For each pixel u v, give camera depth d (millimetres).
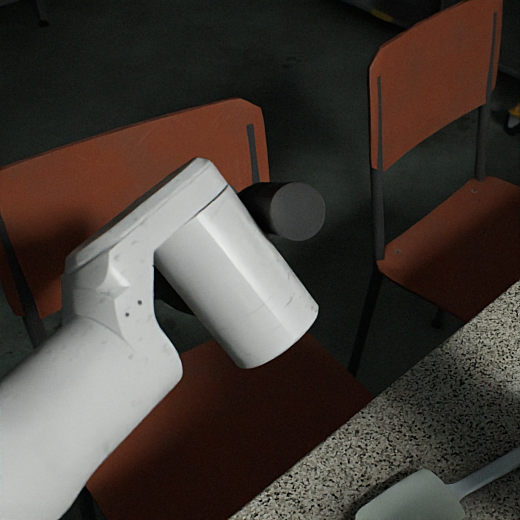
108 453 394
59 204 909
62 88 2580
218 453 1049
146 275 404
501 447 726
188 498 995
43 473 352
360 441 718
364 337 1492
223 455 1047
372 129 1177
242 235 450
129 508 974
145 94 2593
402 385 771
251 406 1110
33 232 902
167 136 959
